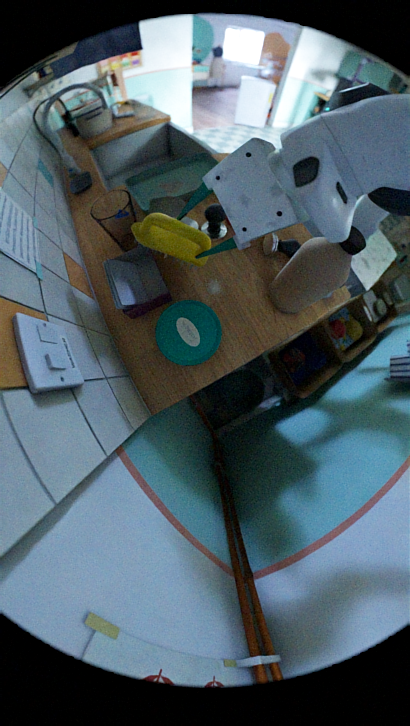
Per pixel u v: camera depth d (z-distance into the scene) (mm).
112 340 398
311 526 287
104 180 481
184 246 331
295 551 242
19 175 144
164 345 346
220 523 365
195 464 508
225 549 279
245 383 1307
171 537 189
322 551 207
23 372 125
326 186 87
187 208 257
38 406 128
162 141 650
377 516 201
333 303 440
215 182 182
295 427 777
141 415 350
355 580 102
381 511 204
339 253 213
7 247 130
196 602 102
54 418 141
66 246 334
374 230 454
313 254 243
